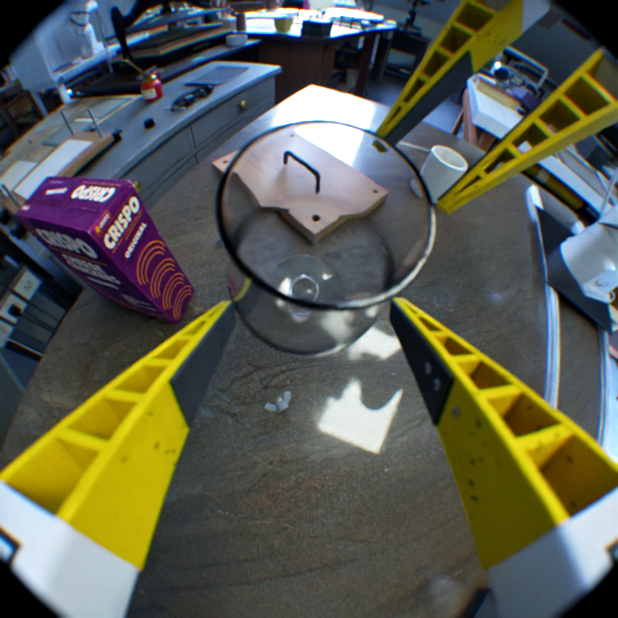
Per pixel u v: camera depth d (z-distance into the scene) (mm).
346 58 2128
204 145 697
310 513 268
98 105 614
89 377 303
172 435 50
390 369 352
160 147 544
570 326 417
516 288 436
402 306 89
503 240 488
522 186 613
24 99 1791
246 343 350
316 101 667
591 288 429
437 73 62
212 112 638
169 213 434
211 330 76
